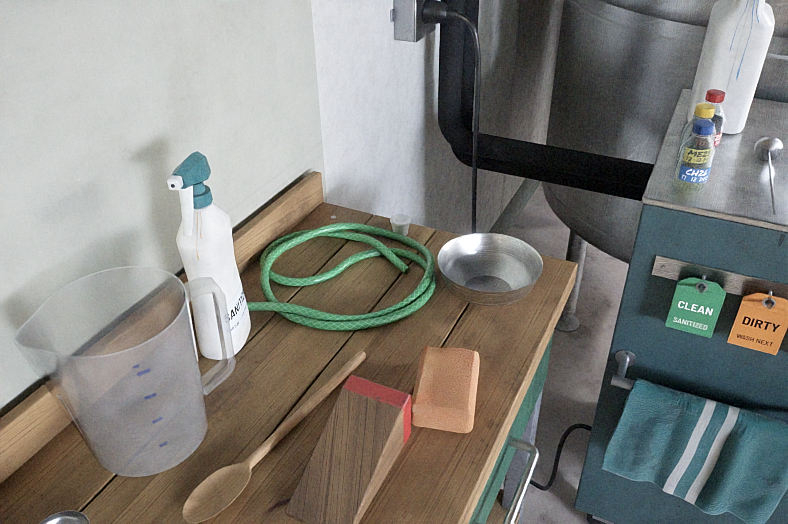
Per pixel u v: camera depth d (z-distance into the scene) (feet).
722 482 3.966
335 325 2.997
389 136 4.860
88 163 2.497
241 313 2.874
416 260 3.424
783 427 3.658
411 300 3.134
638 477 4.277
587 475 4.886
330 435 2.346
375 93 4.491
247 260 3.406
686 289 3.648
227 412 2.626
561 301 3.199
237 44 3.098
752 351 3.783
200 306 2.713
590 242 6.412
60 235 2.462
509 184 8.491
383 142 4.792
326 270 3.408
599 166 4.811
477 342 2.947
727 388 3.982
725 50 3.954
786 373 3.762
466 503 2.277
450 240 3.626
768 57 4.690
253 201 3.516
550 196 6.934
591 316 7.602
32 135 2.260
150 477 2.378
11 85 2.149
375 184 4.841
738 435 3.775
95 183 2.549
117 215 2.688
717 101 3.782
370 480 2.236
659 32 5.059
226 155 3.222
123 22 2.486
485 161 5.529
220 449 2.477
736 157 3.957
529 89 8.242
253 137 3.382
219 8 2.932
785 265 3.446
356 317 3.035
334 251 3.550
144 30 2.585
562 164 4.919
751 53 3.912
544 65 8.648
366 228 3.638
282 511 2.259
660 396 3.888
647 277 3.829
